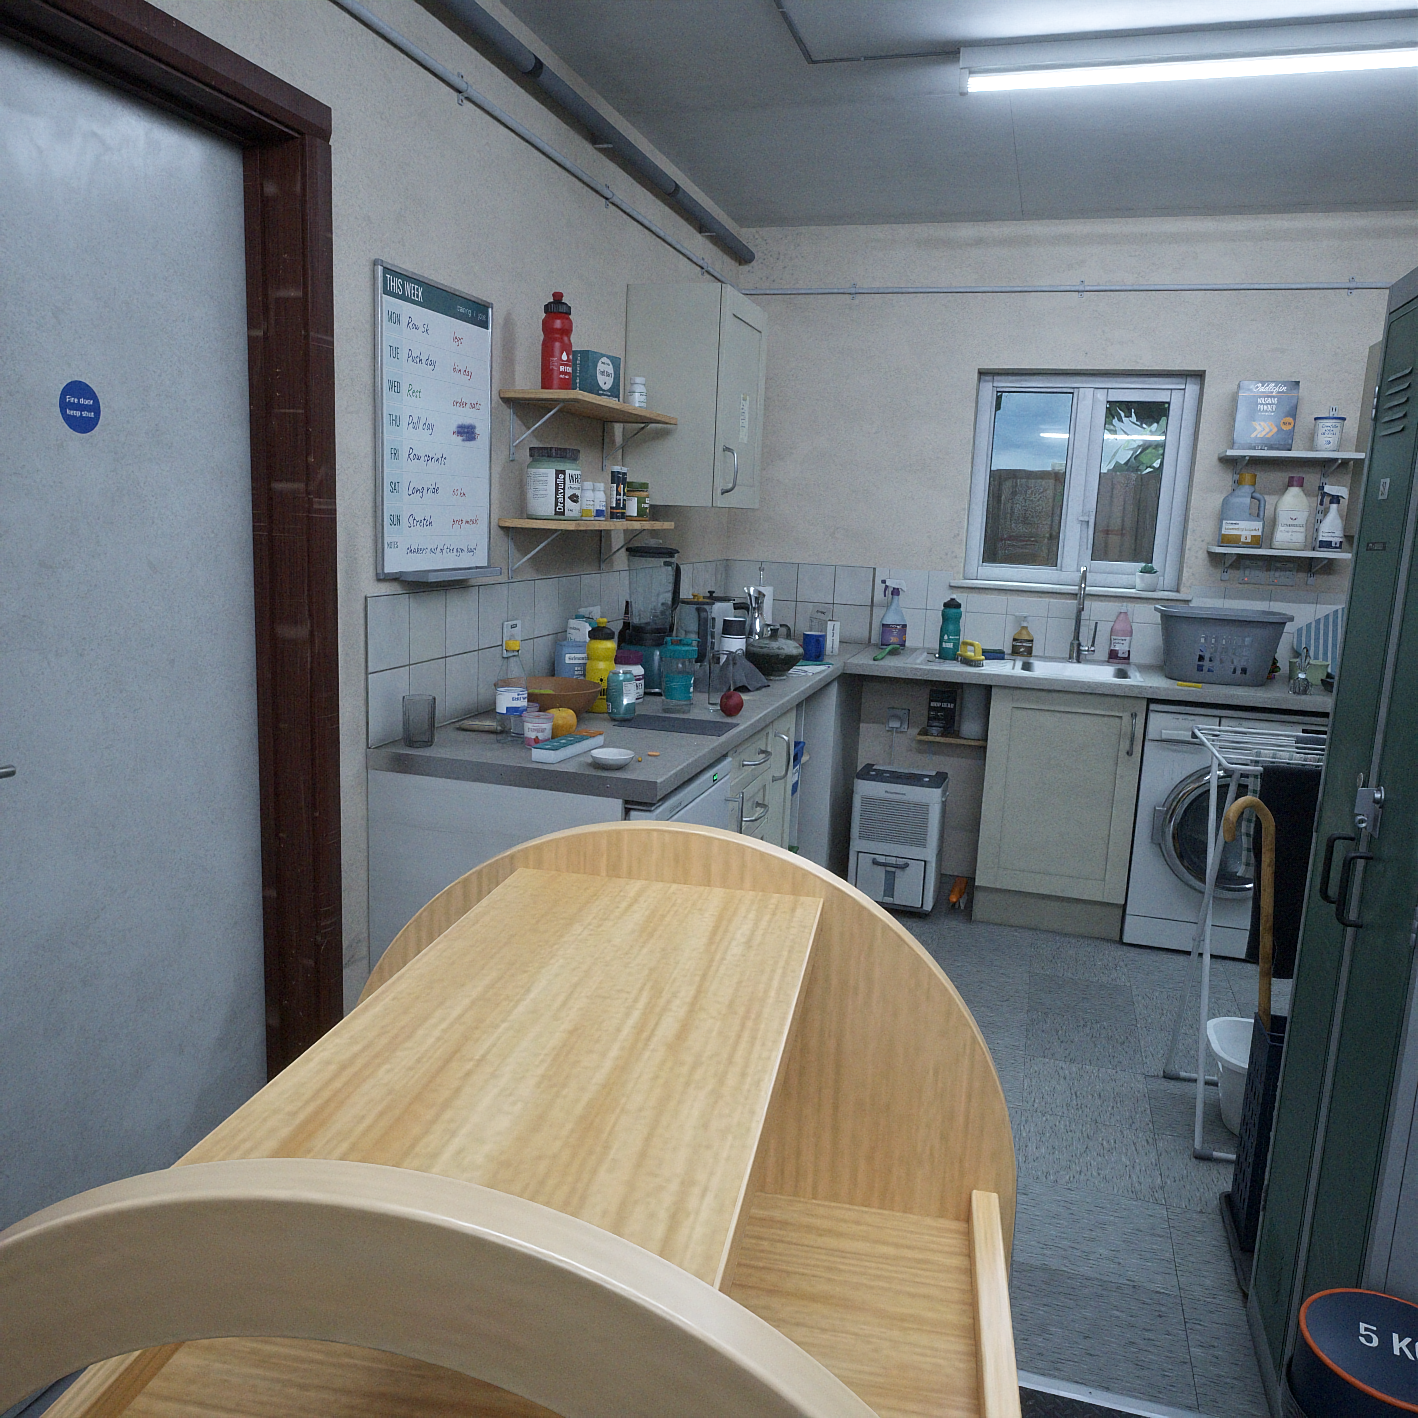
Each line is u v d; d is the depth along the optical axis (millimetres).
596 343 3228
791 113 3172
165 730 1913
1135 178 3625
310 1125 456
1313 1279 1689
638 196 3431
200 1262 359
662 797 2285
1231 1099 2705
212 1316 362
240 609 2063
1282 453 3863
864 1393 616
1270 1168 2013
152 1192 364
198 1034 2059
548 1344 341
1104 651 4332
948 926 4048
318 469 2050
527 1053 523
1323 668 3904
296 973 2213
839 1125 776
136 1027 1911
